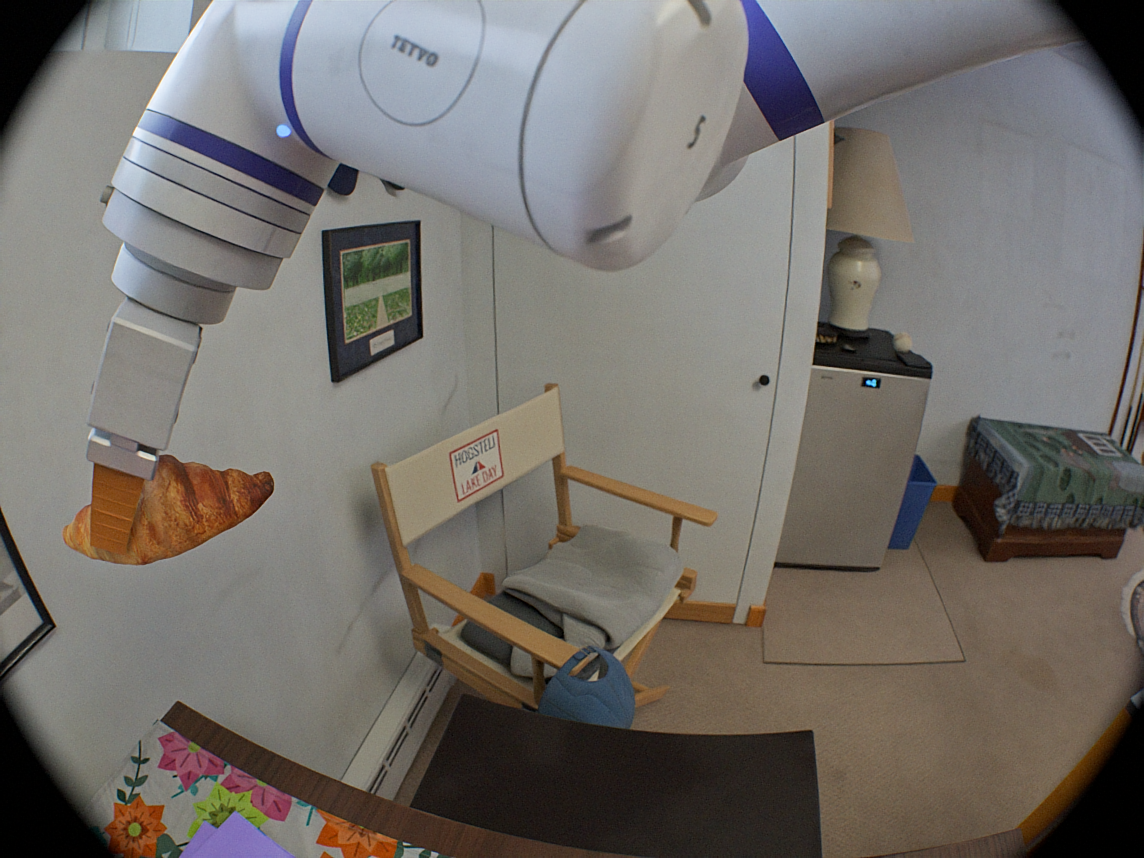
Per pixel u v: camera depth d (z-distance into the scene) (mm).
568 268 1444
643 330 1466
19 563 338
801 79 202
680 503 1291
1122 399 1931
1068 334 1933
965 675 1380
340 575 1035
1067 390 2026
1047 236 1808
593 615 1084
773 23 189
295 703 861
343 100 140
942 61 177
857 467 1781
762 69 203
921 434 2314
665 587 1183
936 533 2146
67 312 413
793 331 1379
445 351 1465
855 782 1116
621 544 1284
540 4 108
